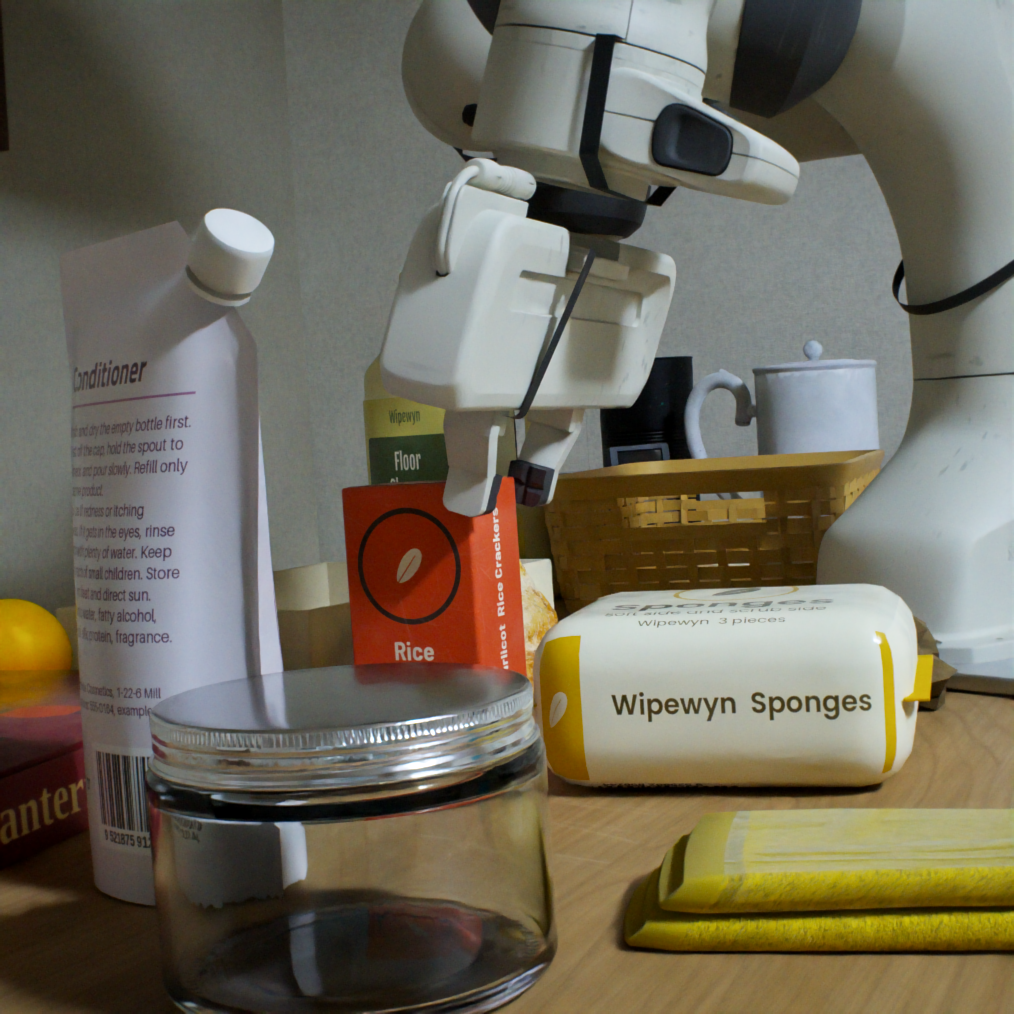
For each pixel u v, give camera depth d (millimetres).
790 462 1343
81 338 496
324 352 2177
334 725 339
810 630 533
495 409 584
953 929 370
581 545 1086
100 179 1815
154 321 459
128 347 467
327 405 2181
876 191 1814
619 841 498
